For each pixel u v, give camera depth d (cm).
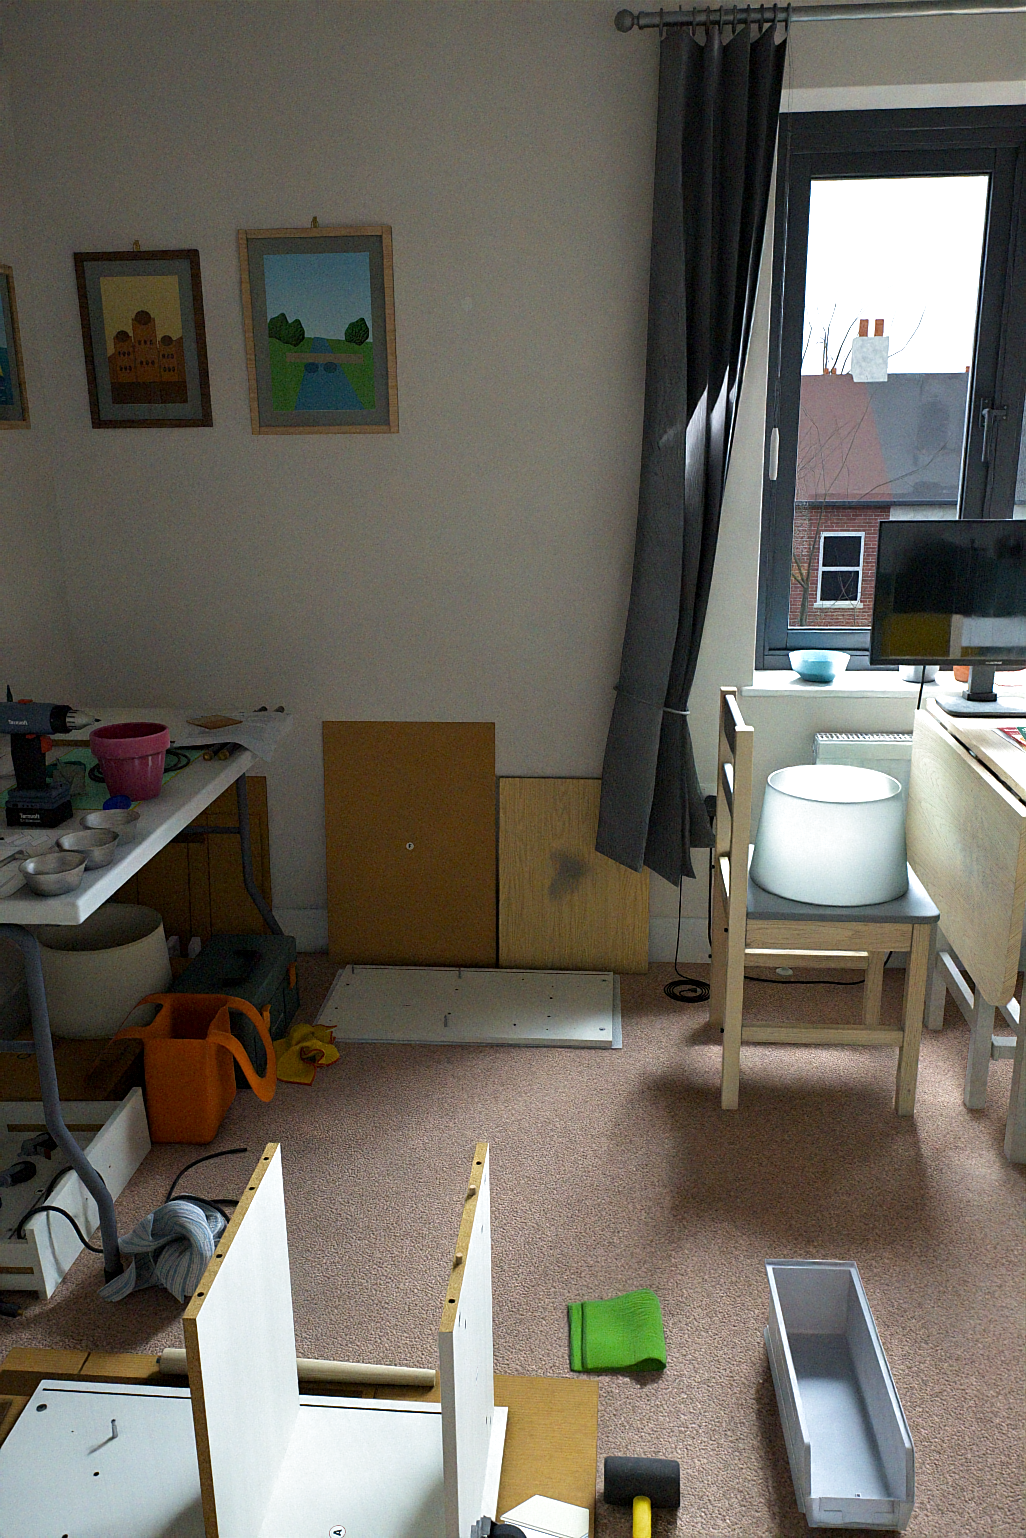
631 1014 291.9
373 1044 279.2
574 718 305.1
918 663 267.7
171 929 324.5
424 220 275.5
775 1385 178.5
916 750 282.0
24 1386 179.9
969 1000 252.9
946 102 273.8
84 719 204.2
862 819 237.4
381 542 296.9
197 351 286.3
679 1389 178.6
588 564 294.0
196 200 278.5
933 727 267.7
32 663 290.1
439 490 292.2
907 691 293.9
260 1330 153.2
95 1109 237.4
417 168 272.5
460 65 265.9
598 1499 160.6
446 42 264.9
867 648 315.4
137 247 282.5
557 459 287.7
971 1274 201.9
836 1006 294.6
